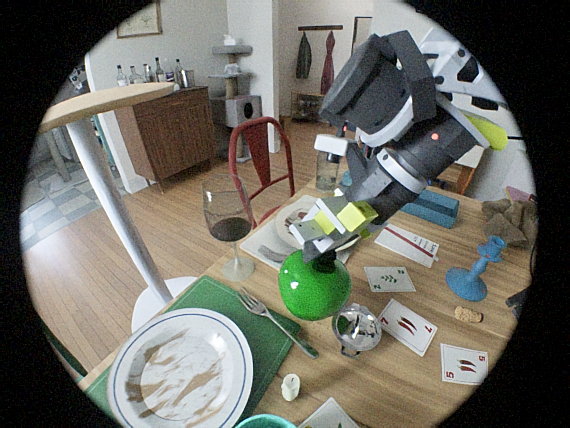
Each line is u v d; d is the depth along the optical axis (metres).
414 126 0.184
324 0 3.178
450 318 0.361
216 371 0.294
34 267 1.377
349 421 0.252
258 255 0.482
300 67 3.958
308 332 0.354
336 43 3.511
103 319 1.117
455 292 0.401
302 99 4.207
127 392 0.255
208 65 2.389
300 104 4.195
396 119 0.161
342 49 3.519
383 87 0.154
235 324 0.358
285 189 2.236
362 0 2.900
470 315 0.341
